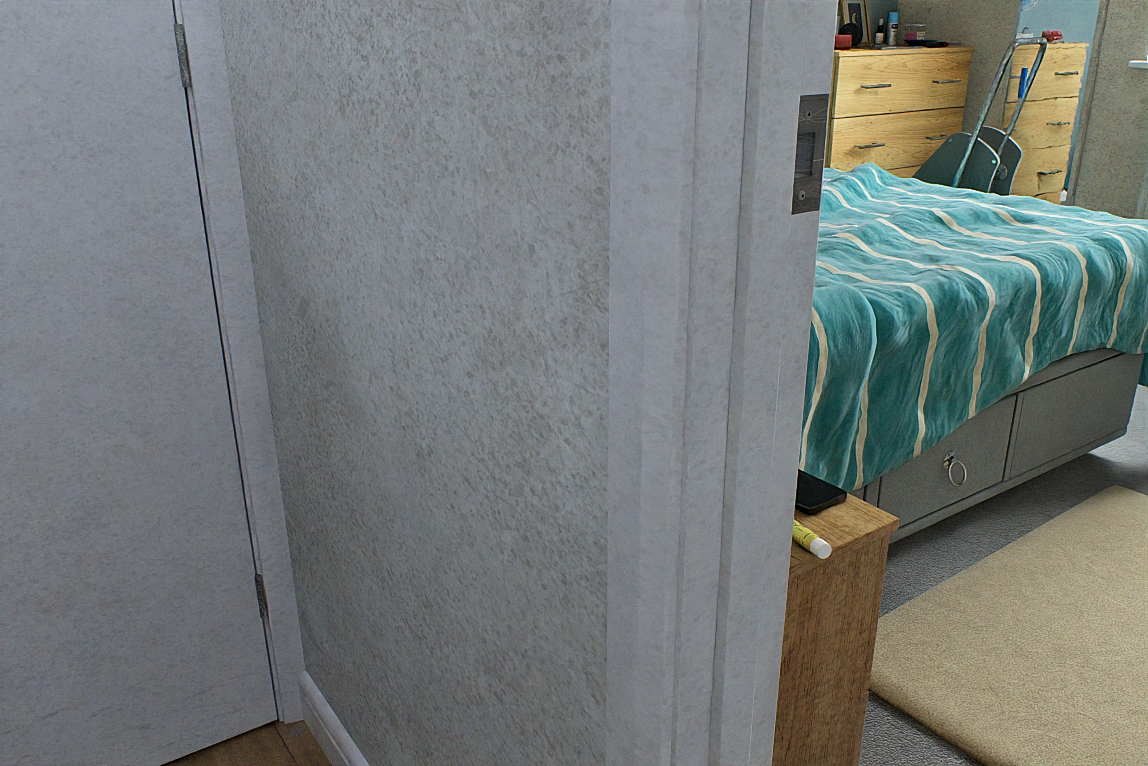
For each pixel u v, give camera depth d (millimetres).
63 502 1292
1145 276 2198
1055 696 1628
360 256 984
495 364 787
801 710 1128
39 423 1245
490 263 758
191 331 1322
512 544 832
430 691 1089
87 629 1363
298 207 1112
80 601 1345
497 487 832
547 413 733
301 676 1567
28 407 1232
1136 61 3349
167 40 1197
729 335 587
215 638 1482
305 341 1198
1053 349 2081
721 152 540
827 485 1172
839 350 1606
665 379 584
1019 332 1979
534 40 642
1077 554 2049
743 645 671
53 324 1220
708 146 533
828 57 565
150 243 1257
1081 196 3660
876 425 1792
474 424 844
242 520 1449
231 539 1448
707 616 658
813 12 548
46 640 1334
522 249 712
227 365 1365
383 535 1108
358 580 1226
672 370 579
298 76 1023
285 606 1518
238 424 1400
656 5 515
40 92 1136
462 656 984
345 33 897
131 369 1291
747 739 709
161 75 1205
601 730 769
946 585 1944
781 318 592
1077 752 1504
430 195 820
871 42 4120
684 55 513
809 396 1585
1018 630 1801
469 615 946
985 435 2092
